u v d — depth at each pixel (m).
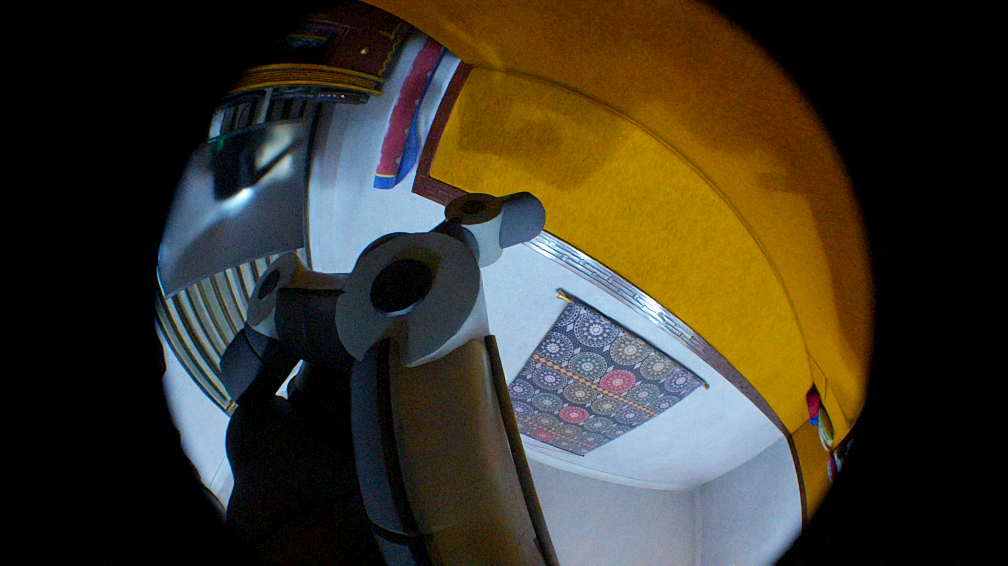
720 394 0.954
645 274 0.679
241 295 0.564
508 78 0.444
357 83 0.351
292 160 0.346
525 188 0.646
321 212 0.917
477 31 0.216
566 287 0.909
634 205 0.576
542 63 0.332
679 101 0.217
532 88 0.454
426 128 0.675
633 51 0.150
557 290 0.928
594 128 0.486
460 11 0.130
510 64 0.386
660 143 0.447
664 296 0.695
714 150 0.284
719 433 1.143
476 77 0.455
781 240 0.291
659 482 1.826
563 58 0.275
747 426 1.027
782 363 0.590
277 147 0.260
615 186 0.565
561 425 1.427
